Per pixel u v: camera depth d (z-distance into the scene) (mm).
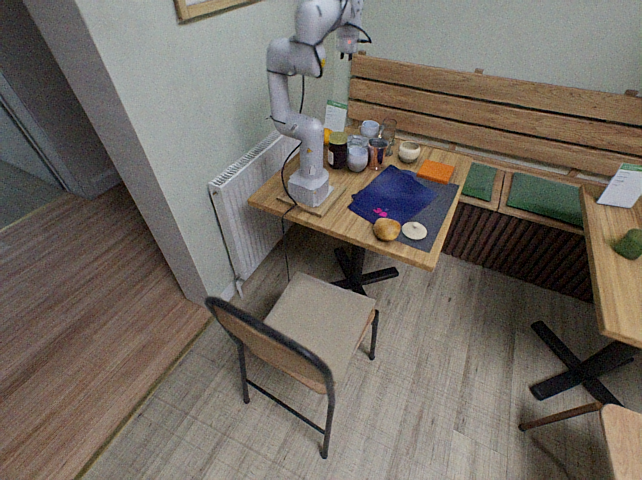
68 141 2062
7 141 2255
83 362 1496
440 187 1239
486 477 1220
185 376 1455
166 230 1288
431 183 1257
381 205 1146
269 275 1857
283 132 1027
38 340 1569
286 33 1434
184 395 1400
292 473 1215
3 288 1773
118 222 2146
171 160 1090
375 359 1521
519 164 1854
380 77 1841
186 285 1603
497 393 1427
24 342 1561
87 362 1496
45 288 1775
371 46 1802
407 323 1656
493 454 1271
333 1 823
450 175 1270
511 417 1363
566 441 1309
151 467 1225
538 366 1516
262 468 1225
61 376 1453
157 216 1242
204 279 1484
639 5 1296
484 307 1732
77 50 826
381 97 1912
